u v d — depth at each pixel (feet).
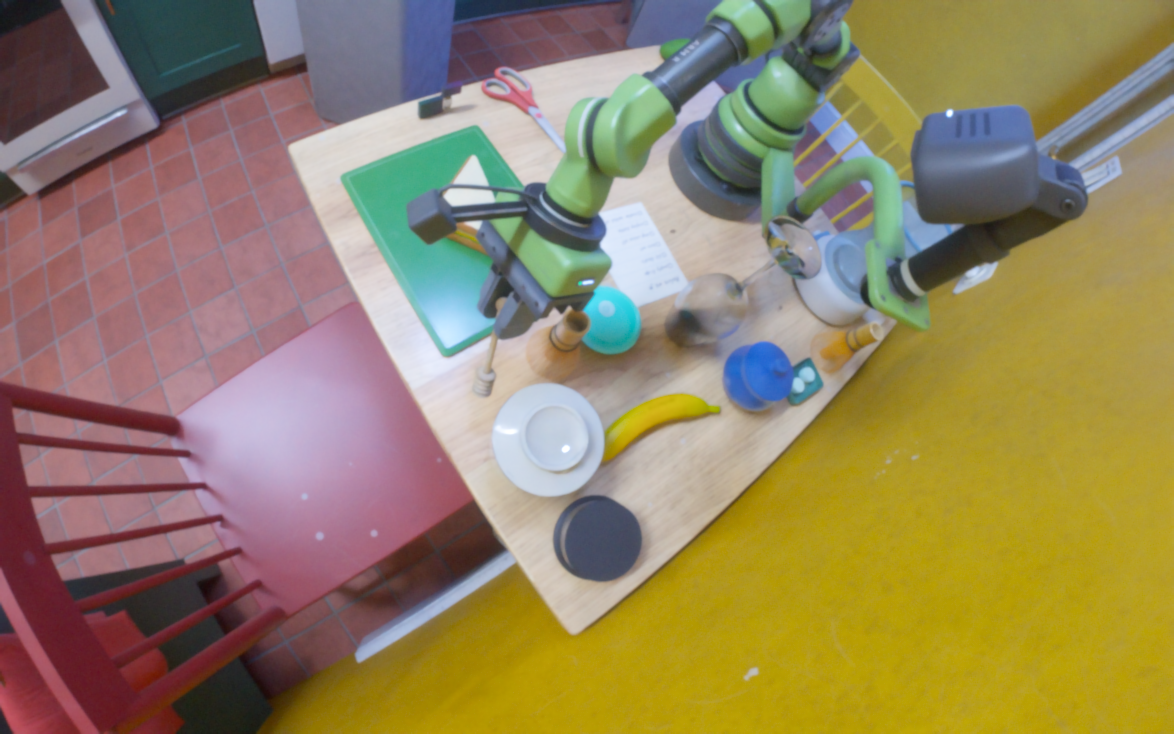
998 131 0.579
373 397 2.502
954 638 0.580
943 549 0.800
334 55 3.785
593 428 1.444
